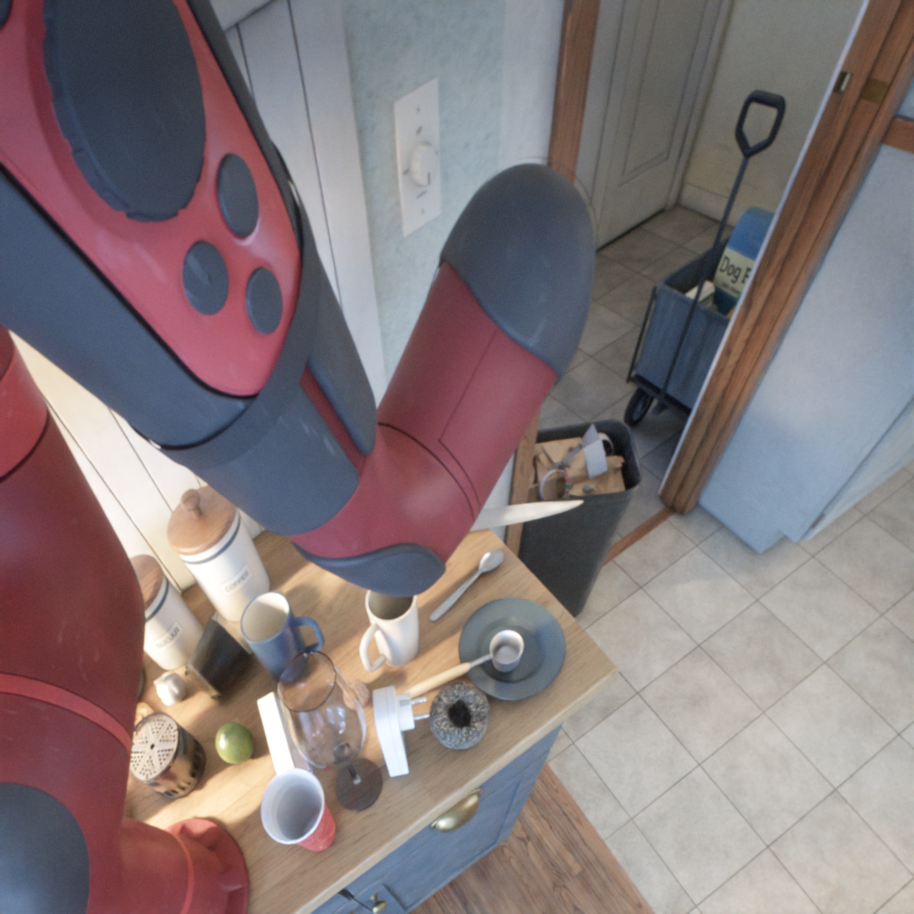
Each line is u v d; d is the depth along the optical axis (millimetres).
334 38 375
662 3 1477
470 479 217
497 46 437
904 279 844
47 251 80
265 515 170
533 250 173
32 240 78
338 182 462
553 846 1359
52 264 82
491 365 194
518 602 578
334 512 170
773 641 1367
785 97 1597
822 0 1364
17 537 245
